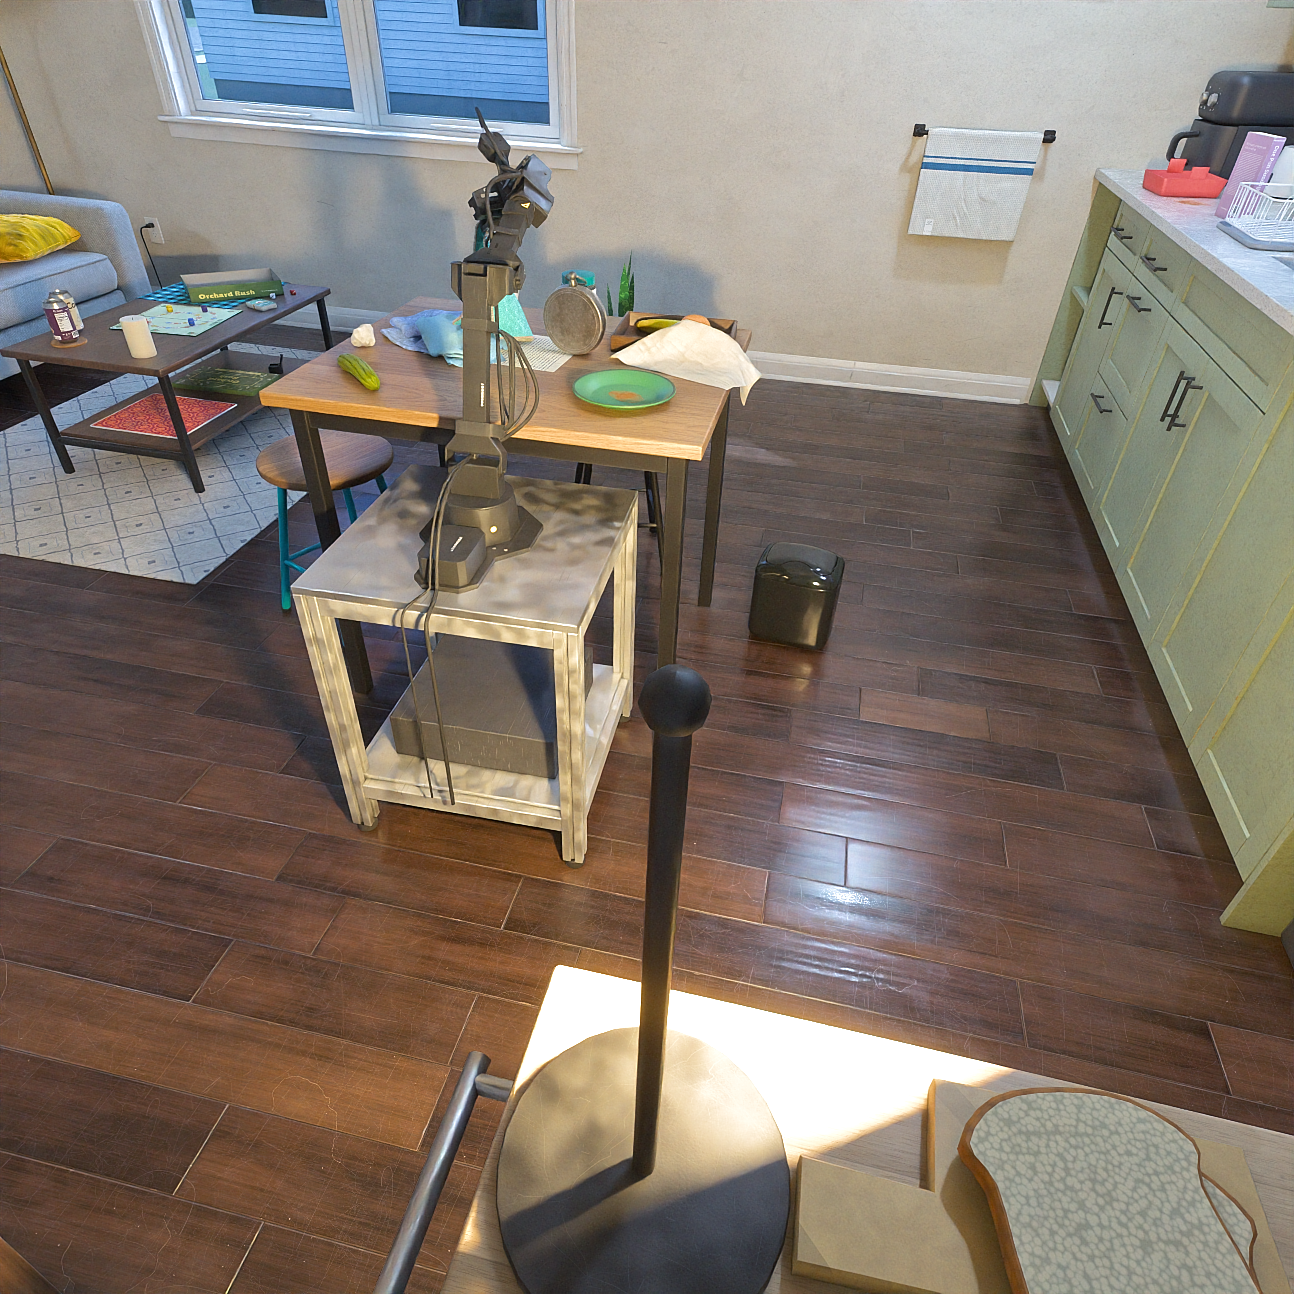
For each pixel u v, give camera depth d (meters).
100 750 1.895
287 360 3.476
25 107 4.012
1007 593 2.531
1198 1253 0.386
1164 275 2.465
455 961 1.506
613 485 3.020
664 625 1.748
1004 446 3.401
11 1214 1.187
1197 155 2.899
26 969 1.474
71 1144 1.258
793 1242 0.414
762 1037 0.501
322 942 1.529
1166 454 2.218
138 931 1.537
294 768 1.868
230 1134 1.272
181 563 2.507
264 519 2.731
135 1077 1.334
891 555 2.689
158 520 2.703
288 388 1.615
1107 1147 0.420
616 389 1.657
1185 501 2.080
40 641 2.199
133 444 2.811
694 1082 0.468
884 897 1.644
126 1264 1.144
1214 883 1.700
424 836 1.727
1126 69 3.064
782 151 3.432
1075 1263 0.381
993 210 3.326
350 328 4.274
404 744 1.681
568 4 3.296
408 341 1.840
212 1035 1.389
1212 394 2.017
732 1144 0.443
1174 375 2.273
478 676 1.748
